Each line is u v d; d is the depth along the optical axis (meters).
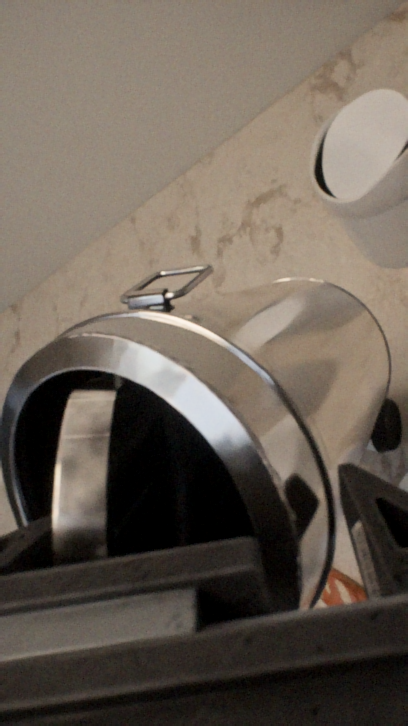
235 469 0.126
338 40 0.730
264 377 0.144
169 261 0.870
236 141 0.841
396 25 0.697
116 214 0.972
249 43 0.709
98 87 0.726
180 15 0.656
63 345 0.152
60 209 0.932
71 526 0.117
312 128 0.744
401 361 0.574
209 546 0.085
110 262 0.979
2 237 0.970
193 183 0.883
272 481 0.123
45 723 0.067
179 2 0.641
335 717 0.061
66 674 0.069
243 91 0.777
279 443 0.131
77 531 0.117
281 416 0.138
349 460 0.181
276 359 0.162
